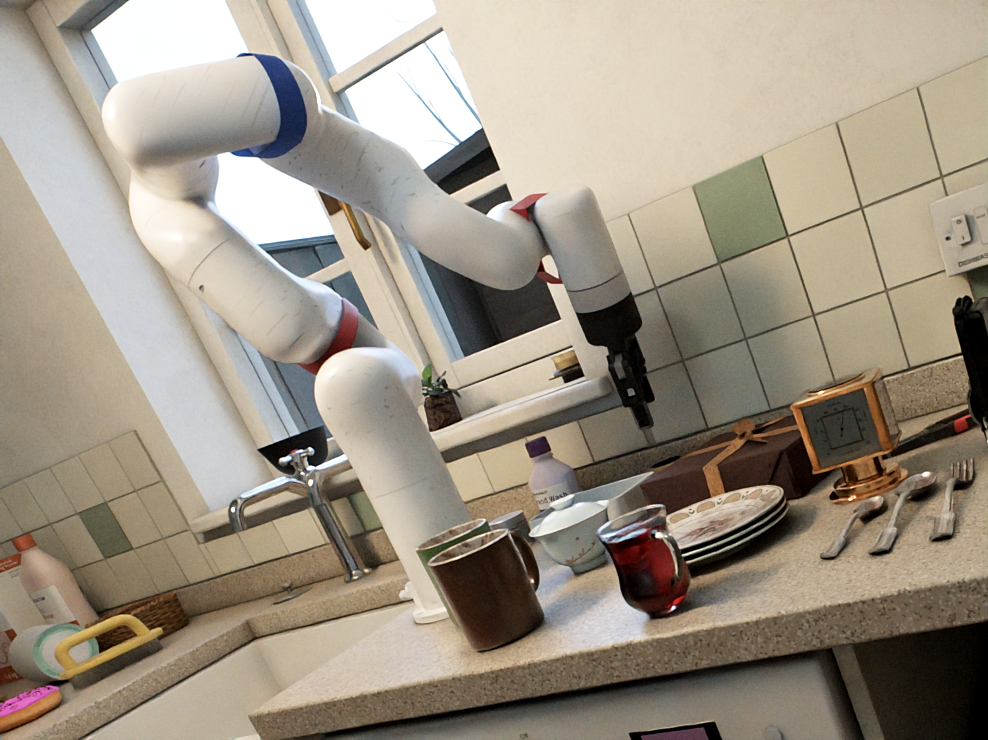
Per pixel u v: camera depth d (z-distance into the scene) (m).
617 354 1.185
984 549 0.696
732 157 1.190
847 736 0.770
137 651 1.614
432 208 1.026
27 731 1.373
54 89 1.673
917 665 0.879
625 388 1.178
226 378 1.853
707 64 1.153
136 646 1.607
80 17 1.642
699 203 1.223
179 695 1.500
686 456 1.205
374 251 1.623
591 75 1.206
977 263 1.100
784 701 0.769
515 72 1.238
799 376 1.273
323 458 1.718
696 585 0.870
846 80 1.108
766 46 1.122
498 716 0.890
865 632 0.706
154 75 0.907
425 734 0.937
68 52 1.658
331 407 1.029
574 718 0.857
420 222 1.033
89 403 1.782
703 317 1.285
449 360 1.688
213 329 1.812
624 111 1.211
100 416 1.787
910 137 1.104
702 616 0.780
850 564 0.771
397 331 1.668
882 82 1.096
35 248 1.662
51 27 1.647
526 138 1.271
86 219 1.683
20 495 1.959
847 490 0.953
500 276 1.068
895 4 1.059
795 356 1.263
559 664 0.825
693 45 1.149
